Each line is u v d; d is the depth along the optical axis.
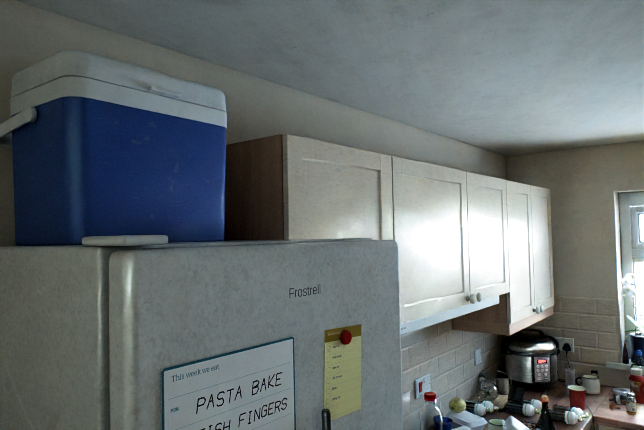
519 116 2.308
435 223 1.933
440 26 1.286
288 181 1.289
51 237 0.893
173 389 0.602
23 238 0.959
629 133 2.772
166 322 0.600
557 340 3.251
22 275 0.743
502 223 2.494
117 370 0.575
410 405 2.344
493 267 2.383
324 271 0.836
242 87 1.611
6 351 0.776
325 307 0.834
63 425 0.656
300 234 1.317
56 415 0.668
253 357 0.703
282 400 0.744
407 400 2.321
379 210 1.627
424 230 1.861
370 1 1.140
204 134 1.082
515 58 1.535
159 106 0.992
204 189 1.079
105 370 0.606
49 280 0.687
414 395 2.373
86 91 0.875
